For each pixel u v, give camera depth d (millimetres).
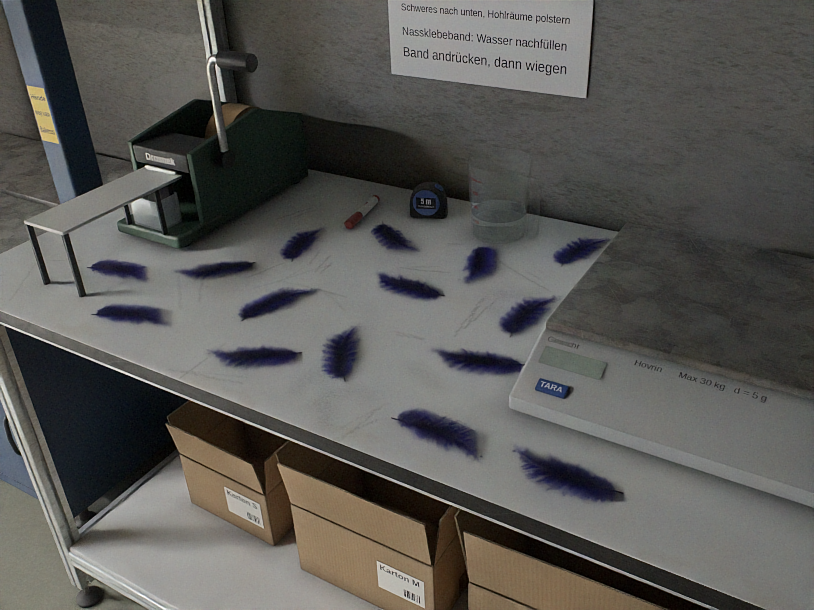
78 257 1496
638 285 1159
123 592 1722
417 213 1579
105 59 2086
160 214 1475
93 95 2180
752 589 805
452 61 1560
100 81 2137
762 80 1291
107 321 1296
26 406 1597
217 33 1798
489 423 1041
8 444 1989
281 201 1682
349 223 1544
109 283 1405
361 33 1643
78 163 1764
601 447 993
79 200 1413
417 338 1218
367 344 1209
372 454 999
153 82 2033
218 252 1491
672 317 1083
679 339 1038
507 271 1386
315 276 1397
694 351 1013
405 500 1806
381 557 1521
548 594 1270
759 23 1255
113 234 1576
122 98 2123
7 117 2440
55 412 1873
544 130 1532
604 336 1052
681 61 1342
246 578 1686
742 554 843
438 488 960
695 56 1327
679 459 946
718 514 892
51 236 1579
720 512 895
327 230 1553
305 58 1748
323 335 1235
